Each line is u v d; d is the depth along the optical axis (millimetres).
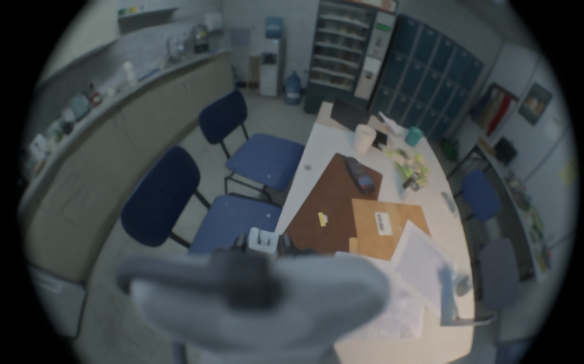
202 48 1491
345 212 449
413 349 213
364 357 218
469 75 1119
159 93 1063
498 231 1025
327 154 599
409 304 287
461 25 785
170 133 1411
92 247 636
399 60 1484
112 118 679
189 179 585
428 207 495
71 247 391
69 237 386
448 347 188
